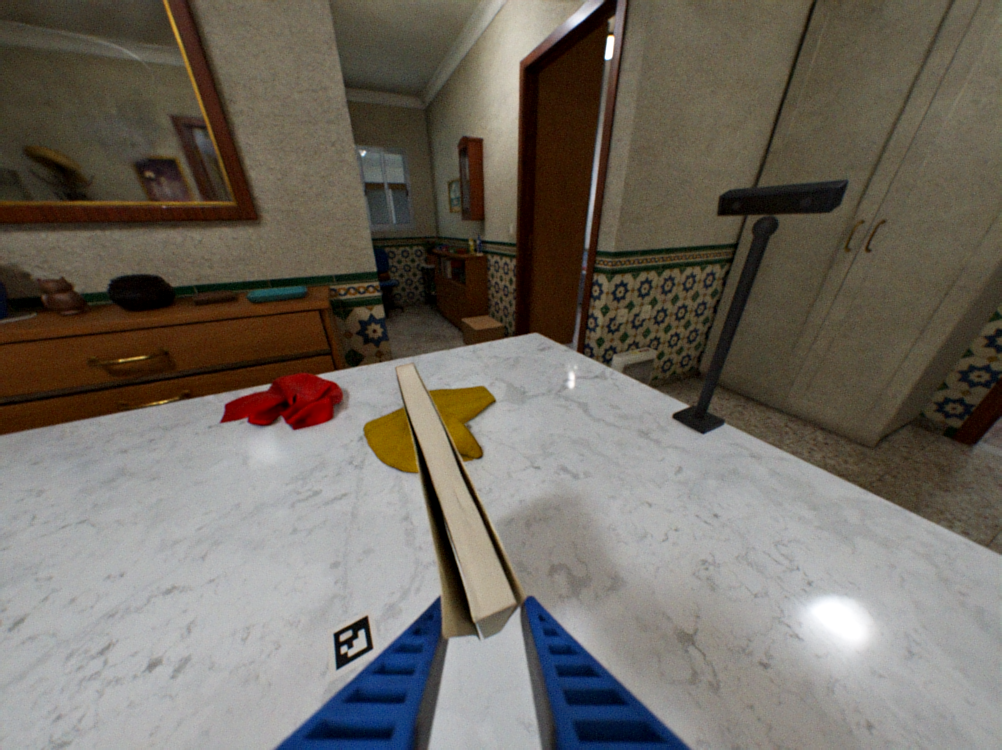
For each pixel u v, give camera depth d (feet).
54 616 0.986
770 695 0.789
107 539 1.229
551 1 5.623
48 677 0.850
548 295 9.514
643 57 4.337
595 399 2.115
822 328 5.718
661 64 4.480
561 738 0.178
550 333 10.153
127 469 1.589
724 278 7.072
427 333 11.958
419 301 16.059
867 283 5.129
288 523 1.278
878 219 4.874
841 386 5.663
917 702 0.772
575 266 9.482
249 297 2.714
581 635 0.911
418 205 14.266
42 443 1.801
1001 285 4.567
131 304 2.537
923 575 1.042
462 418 1.853
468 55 8.748
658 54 4.404
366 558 1.136
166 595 1.035
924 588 1.006
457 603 0.378
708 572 1.066
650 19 4.171
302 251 3.392
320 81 2.913
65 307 2.508
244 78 2.715
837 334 5.573
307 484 1.470
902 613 0.944
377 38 8.499
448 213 12.925
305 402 1.992
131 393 2.557
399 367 0.493
